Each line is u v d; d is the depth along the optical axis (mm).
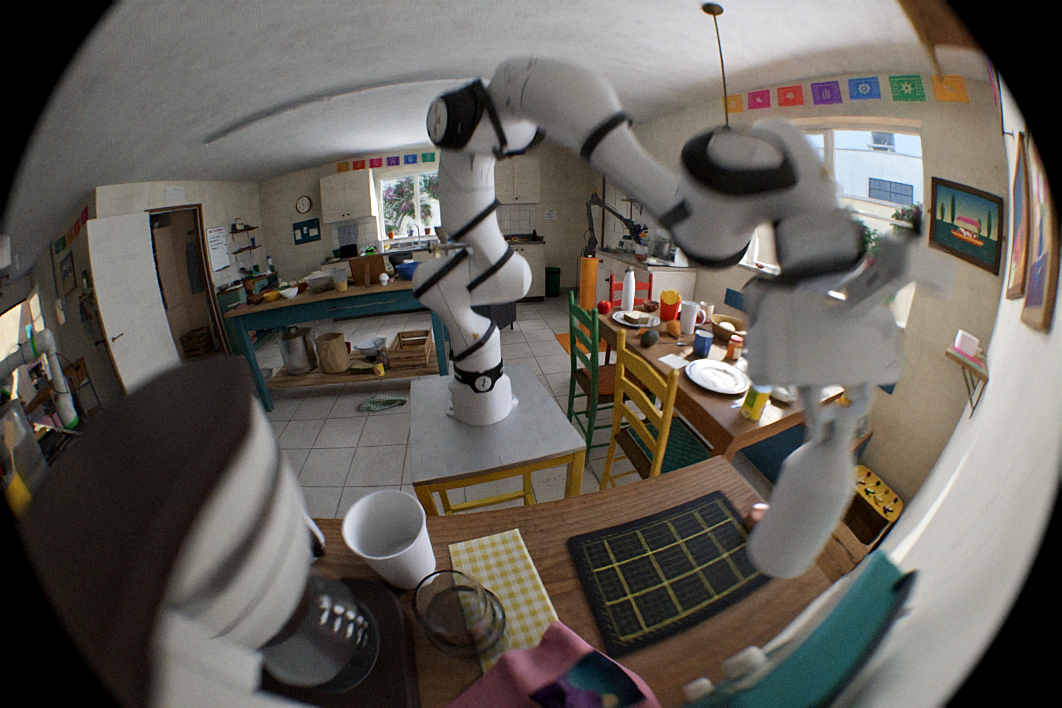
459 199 516
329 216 3630
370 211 3762
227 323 2842
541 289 4512
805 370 173
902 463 750
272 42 630
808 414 186
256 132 1592
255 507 96
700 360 1140
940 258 69
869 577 116
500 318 3266
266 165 2614
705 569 302
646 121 2633
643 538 364
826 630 99
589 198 4540
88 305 785
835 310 171
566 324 3751
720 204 219
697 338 1196
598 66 1523
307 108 1570
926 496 372
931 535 158
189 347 2781
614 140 329
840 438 163
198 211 2112
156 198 1336
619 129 322
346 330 3729
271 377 2277
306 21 603
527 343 3242
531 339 3338
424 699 169
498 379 732
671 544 348
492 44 1248
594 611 274
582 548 358
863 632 75
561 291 5209
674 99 1901
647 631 241
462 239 568
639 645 227
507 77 312
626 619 260
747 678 110
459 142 395
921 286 89
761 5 480
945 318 524
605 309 1696
